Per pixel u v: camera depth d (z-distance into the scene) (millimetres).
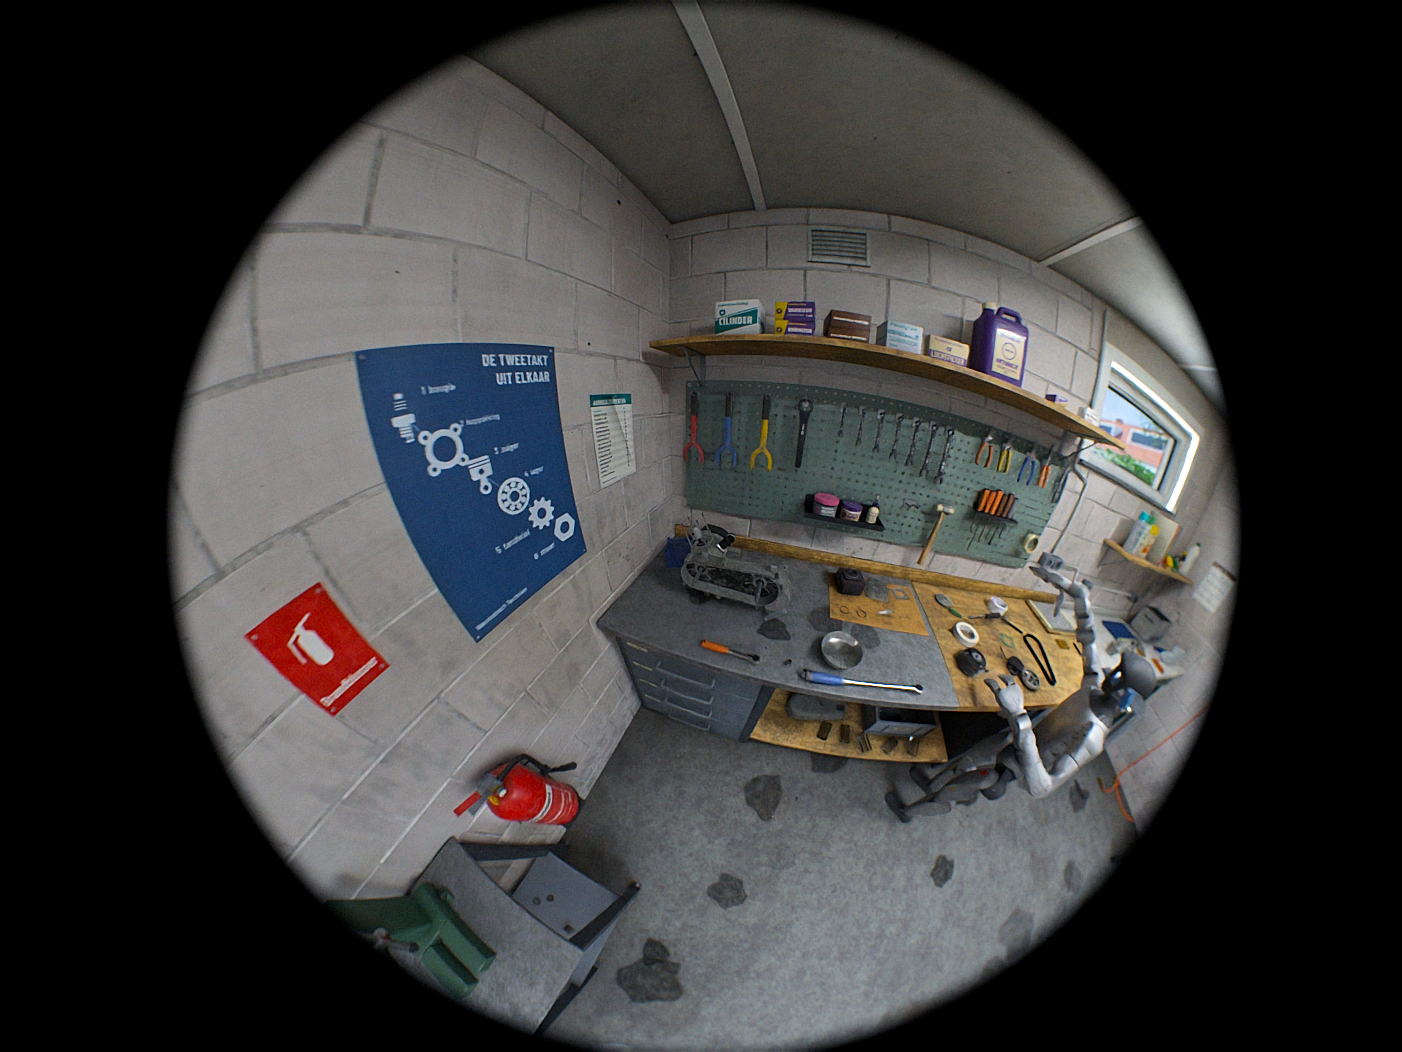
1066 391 368
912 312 567
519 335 376
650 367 867
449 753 295
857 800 762
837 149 205
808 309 586
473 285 241
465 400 321
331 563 147
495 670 455
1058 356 331
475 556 404
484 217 177
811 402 829
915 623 786
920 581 1004
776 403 911
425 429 267
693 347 769
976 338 444
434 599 322
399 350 181
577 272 429
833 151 215
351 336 106
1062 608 655
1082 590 282
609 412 720
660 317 833
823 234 525
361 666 172
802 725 1082
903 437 783
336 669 130
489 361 338
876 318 634
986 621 722
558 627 668
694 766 1021
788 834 678
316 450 111
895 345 547
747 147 255
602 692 937
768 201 486
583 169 257
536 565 569
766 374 887
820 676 626
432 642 312
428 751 250
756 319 649
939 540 909
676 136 224
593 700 867
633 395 819
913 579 1015
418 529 286
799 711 1107
